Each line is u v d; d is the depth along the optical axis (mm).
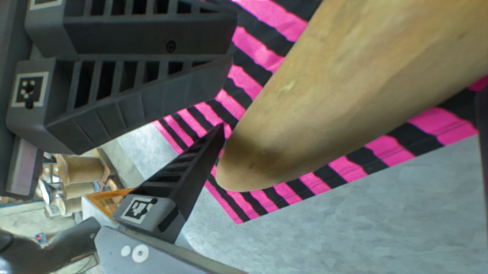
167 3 62
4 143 72
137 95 60
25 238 617
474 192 76
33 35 71
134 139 244
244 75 125
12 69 71
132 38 67
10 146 75
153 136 214
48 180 2969
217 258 197
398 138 86
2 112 70
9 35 68
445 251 86
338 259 117
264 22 108
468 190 77
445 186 80
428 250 89
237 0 115
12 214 3016
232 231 172
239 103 132
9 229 2856
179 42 66
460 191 78
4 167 74
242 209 156
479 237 78
